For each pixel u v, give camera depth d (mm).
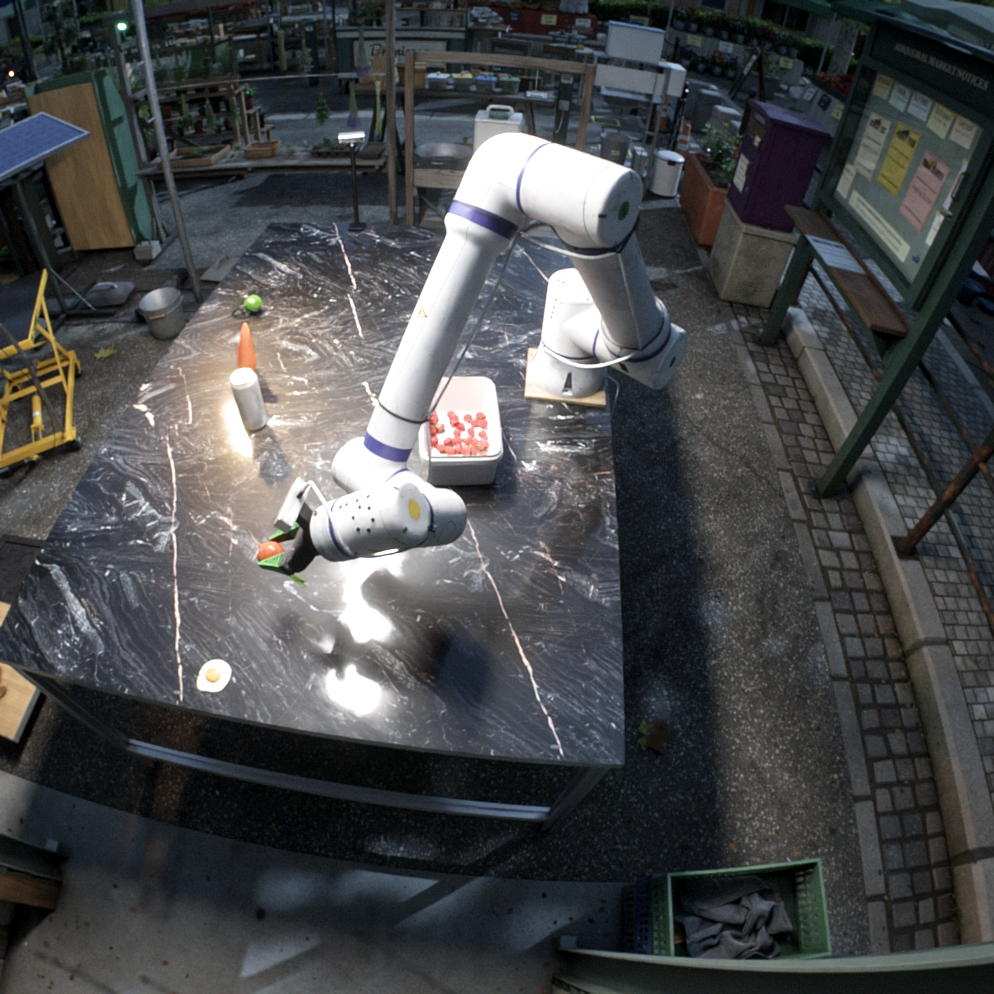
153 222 3467
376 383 1539
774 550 2345
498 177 805
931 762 1779
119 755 1620
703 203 3858
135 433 1374
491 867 1548
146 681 982
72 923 1260
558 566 1220
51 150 2293
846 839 1610
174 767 1627
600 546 1259
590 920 1458
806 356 3129
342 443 1394
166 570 1136
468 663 1072
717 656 2026
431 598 1151
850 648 2071
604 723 1015
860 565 2337
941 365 3264
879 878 1520
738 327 3413
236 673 1016
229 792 1605
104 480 1271
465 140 4471
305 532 936
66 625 1029
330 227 2127
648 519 2399
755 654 2038
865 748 1820
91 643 1013
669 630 2083
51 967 1160
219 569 1150
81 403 2620
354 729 975
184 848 1472
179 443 1362
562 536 1268
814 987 393
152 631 1047
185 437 1375
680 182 5040
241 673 1017
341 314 1738
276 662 1038
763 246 3267
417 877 1509
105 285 3175
